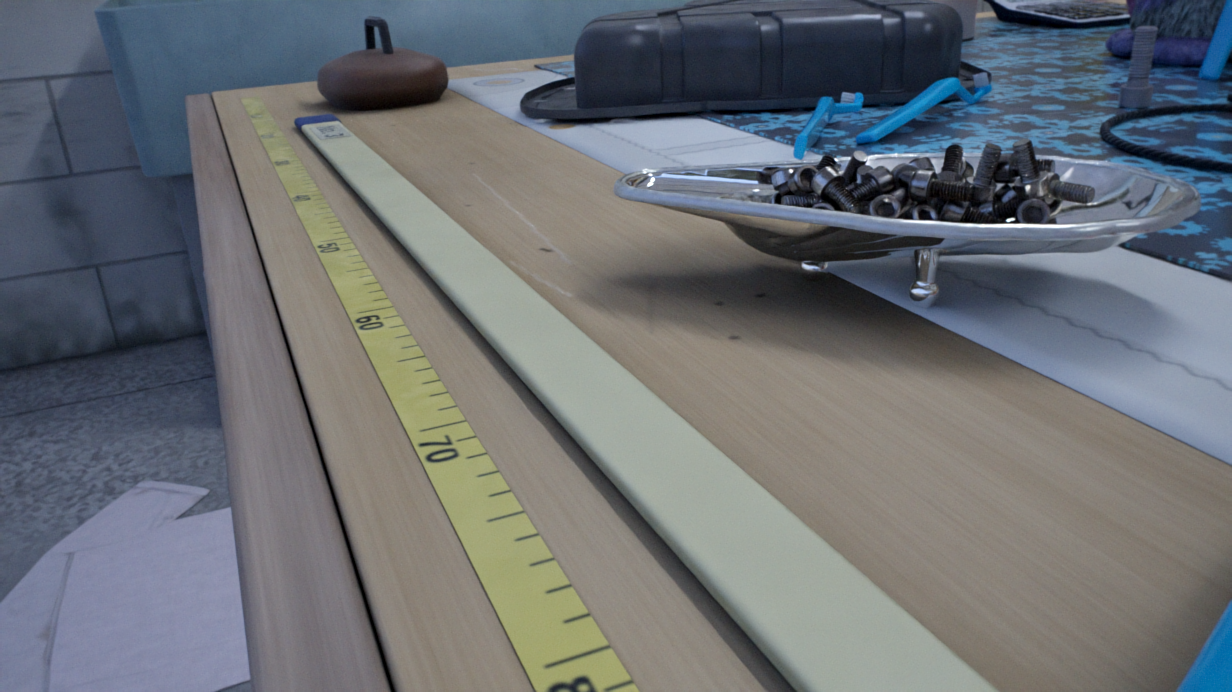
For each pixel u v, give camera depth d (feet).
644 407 0.825
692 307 1.090
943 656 0.531
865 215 0.971
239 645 4.584
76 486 6.084
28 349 7.898
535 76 2.900
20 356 7.894
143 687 4.353
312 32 5.913
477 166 1.815
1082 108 1.975
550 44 6.507
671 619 0.602
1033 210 0.992
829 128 1.925
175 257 8.079
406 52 2.531
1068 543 0.652
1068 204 1.113
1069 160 1.134
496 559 0.667
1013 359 0.917
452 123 2.249
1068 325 0.984
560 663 0.569
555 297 1.143
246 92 2.924
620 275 1.203
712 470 0.724
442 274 1.179
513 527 0.702
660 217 1.433
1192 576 0.614
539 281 1.199
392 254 1.334
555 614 0.610
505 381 0.936
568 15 6.475
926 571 0.632
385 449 0.823
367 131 2.212
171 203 7.920
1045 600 0.600
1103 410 0.819
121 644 4.635
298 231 1.467
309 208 1.587
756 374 0.920
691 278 1.179
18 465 6.379
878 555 0.651
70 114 7.425
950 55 2.192
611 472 0.739
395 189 1.595
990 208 1.038
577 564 0.660
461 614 0.617
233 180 1.833
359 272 1.265
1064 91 2.163
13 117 7.291
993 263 1.167
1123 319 0.991
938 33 2.115
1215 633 0.513
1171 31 2.422
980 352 0.939
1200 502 0.688
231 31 5.741
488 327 1.014
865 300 1.081
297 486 0.778
